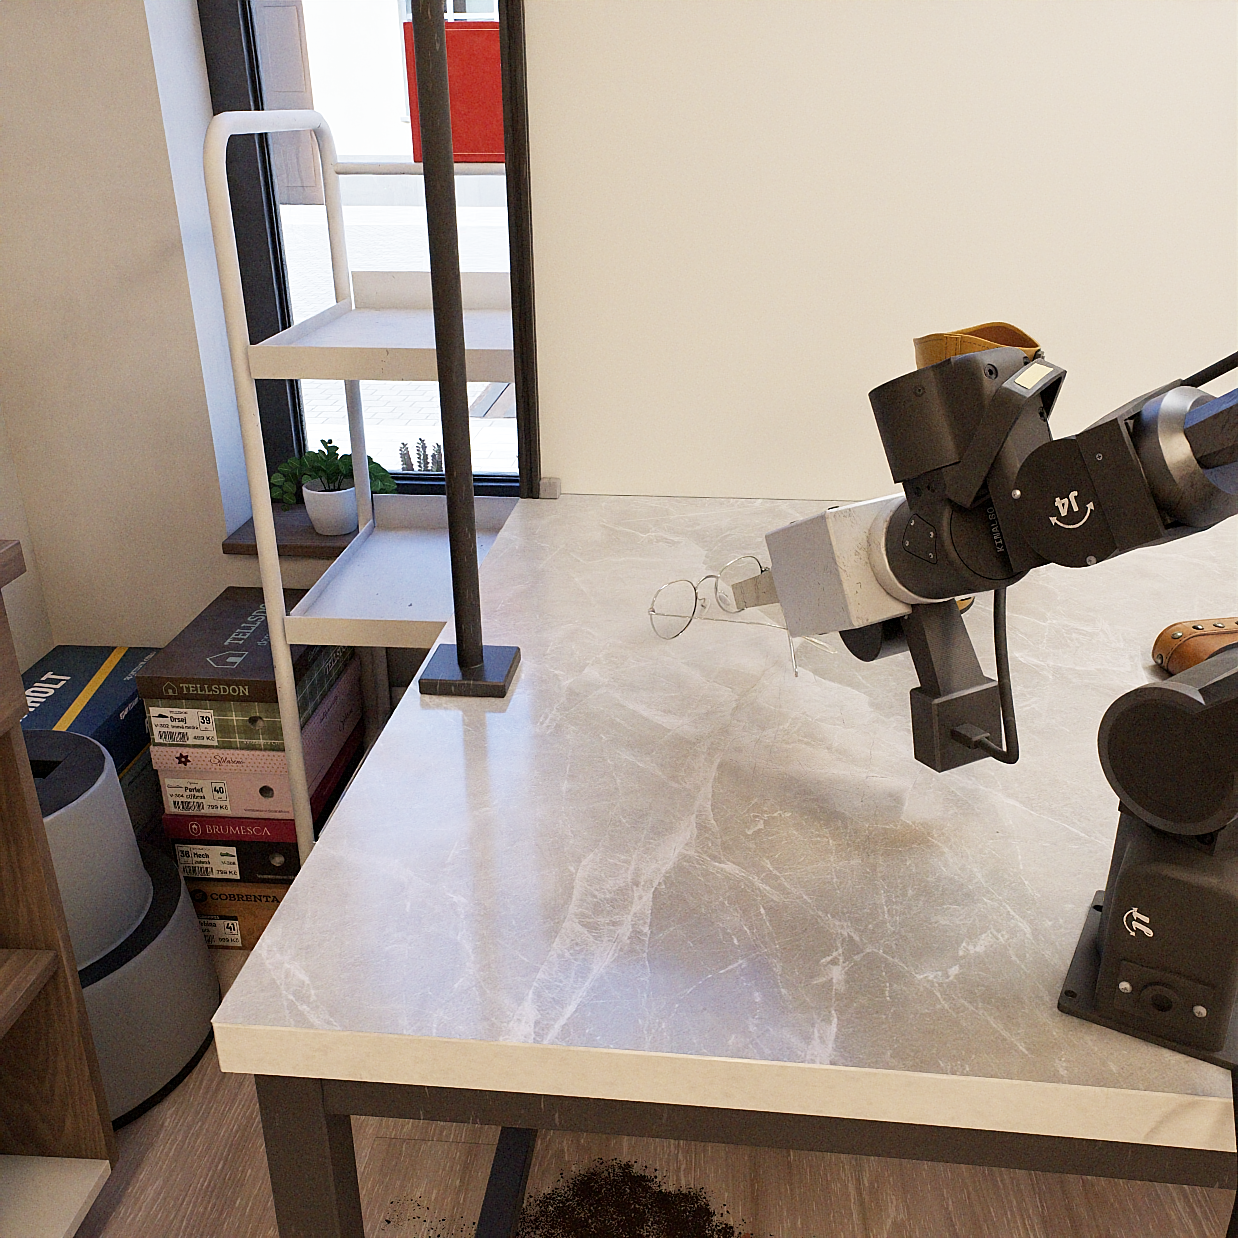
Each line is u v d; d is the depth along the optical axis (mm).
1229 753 459
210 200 1234
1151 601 950
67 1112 1273
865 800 684
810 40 1033
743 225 1099
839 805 680
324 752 1767
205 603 1921
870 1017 524
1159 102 1026
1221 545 1066
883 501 629
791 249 1103
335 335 1466
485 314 1604
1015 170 1057
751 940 571
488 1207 1094
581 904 598
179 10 1673
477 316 1590
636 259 1121
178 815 1677
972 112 1043
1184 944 488
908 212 1080
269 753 1620
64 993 1206
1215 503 468
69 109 1636
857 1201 1353
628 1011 528
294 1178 572
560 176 1098
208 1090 1511
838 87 1045
